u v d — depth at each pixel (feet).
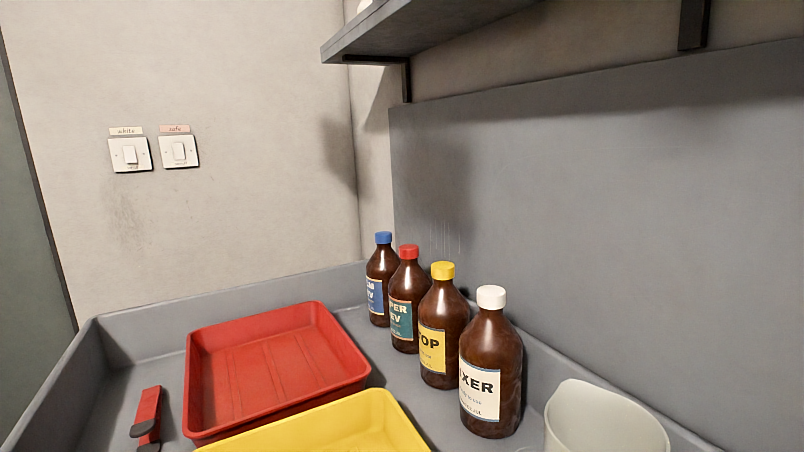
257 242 3.691
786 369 1.003
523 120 1.747
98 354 2.258
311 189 3.844
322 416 1.701
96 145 2.955
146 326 2.459
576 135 1.504
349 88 3.835
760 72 0.964
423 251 2.842
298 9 3.464
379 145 3.366
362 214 4.047
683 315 1.234
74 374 1.893
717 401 1.173
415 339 2.415
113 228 3.112
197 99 3.225
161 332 2.508
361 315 3.016
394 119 2.948
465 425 1.804
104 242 3.100
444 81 2.323
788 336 0.990
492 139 1.960
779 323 1.005
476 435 1.770
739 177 1.042
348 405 1.754
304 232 3.894
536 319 1.865
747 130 1.009
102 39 2.846
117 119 2.988
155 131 3.125
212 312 2.640
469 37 2.049
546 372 1.782
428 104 2.469
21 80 2.669
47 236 2.914
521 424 1.822
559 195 1.626
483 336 1.668
